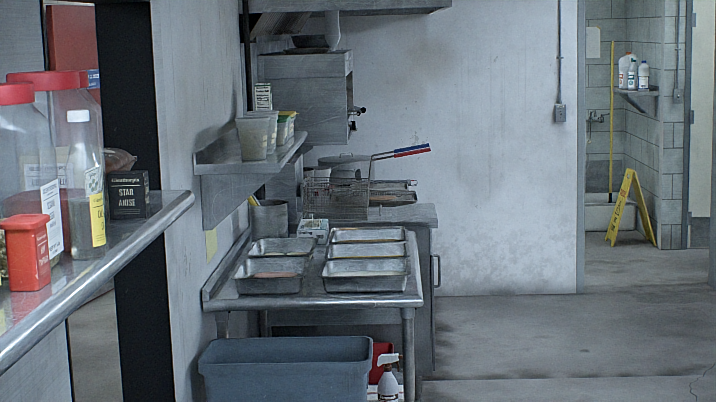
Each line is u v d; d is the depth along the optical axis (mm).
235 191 3508
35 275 1171
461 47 6481
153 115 2866
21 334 1026
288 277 3462
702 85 7686
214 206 3520
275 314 3760
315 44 5542
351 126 5183
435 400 4873
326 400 3196
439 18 6456
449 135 6581
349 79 5842
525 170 6599
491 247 6695
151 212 1680
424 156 6611
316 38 5526
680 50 7646
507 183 6618
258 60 5010
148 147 2882
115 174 1610
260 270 3767
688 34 7615
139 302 2962
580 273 6692
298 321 3761
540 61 6475
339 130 5053
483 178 6619
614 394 4867
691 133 7752
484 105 6538
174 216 1737
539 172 6597
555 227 6655
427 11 6443
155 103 2860
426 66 6511
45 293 1164
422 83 6531
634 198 8758
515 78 6500
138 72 2847
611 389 4936
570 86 6494
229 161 3434
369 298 3424
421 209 4863
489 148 6584
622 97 8286
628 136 8928
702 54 7646
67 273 1260
